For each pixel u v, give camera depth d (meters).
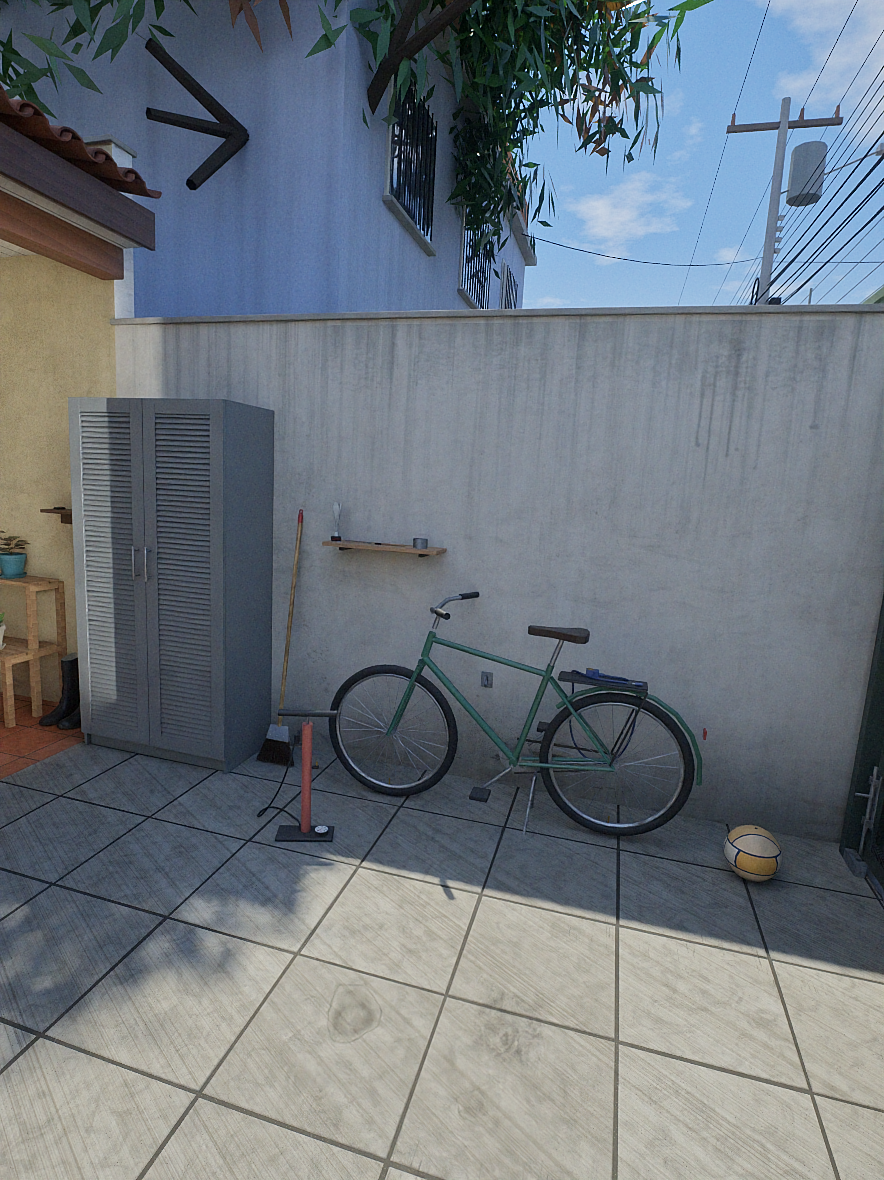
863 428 2.562
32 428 3.731
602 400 2.827
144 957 1.946
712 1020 1.823
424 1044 1.697
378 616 3.281
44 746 3.354
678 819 2.962
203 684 3.104
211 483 2.927
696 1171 1.403
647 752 2.995
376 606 3.276
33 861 2.380
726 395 2.686
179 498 2.992
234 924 2.112
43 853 2.434
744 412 2.676
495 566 3.071
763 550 2.732
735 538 2.756
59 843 2.505
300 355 3.195
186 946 2.002
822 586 2.687
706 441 2.733
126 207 3.118
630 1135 1.479
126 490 3.068
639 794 3.035
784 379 2.616
